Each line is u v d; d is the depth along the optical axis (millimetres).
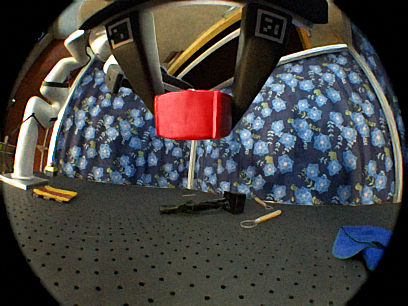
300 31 444
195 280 94
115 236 148
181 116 58
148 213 312
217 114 58
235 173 855
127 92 791
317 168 438
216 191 941
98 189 434
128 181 800
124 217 240
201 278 98
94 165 632
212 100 57
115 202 333
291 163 572
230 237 217
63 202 160
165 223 265
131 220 235
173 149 1109
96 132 637
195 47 982
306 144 510
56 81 146
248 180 777
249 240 199
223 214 390
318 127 457
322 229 171
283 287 62
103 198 333
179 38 1408
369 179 183
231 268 117
